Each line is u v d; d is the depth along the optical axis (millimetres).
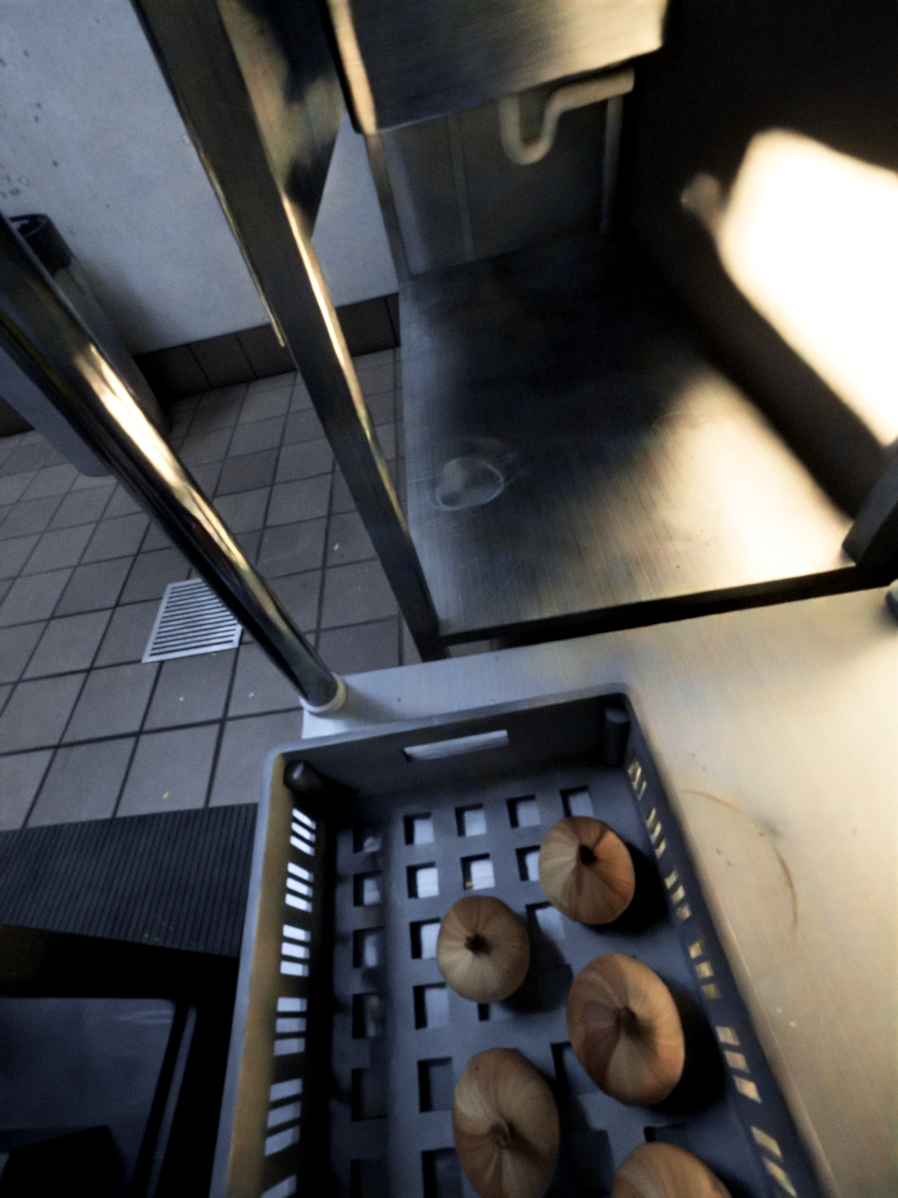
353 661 928
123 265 1414
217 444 1476
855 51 597
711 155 906
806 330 737
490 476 854
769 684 508
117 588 1175
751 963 386
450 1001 395
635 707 391
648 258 1244
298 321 371
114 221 1340
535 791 478
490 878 452
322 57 884
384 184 1251
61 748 934
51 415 1327
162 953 487
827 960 379
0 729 988
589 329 1079
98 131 1214
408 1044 385
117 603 1147
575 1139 350
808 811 437
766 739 478
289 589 1068
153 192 1300
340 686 587
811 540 660
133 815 823
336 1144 362
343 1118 368
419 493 862
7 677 1070
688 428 834
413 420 997
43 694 1022
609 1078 317
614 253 1276
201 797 824
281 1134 379
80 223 1340
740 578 646
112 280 1440
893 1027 355
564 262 1300
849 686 493
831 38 626
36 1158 418
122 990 440
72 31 1103
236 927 694
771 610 556
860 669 500
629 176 1277
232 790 821
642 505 751
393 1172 349
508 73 723
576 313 1131
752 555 663
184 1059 506
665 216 1117
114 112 1192
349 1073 382
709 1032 358
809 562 641
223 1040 623
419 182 1316
